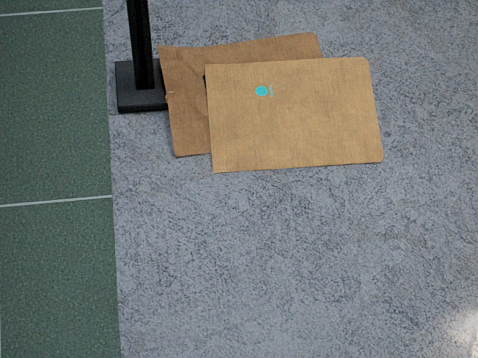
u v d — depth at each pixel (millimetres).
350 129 1299
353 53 1352
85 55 2245
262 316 1191
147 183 1263
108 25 1363
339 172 1275
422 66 1345
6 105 2186
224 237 1234
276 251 1227
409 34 1367
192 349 1173
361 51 1353
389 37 1364
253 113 1306
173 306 1194
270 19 1373
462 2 1391
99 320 1983
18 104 2188
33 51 2246
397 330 1187
